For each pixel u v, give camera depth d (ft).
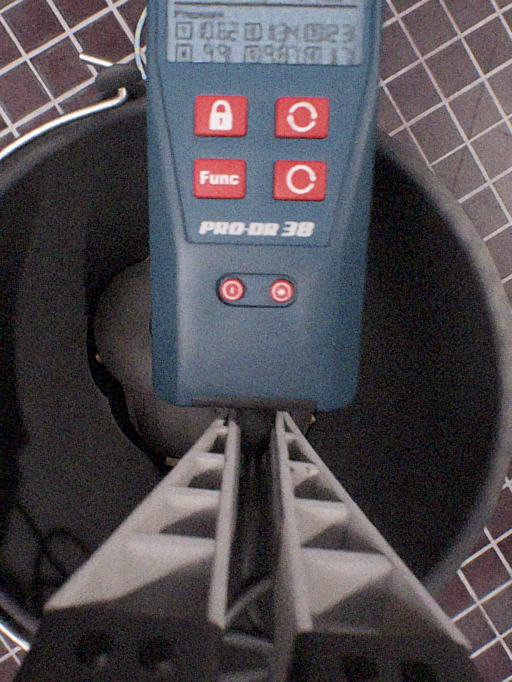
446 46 1.634
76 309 1.343
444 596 1.747
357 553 0.286
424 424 1.031
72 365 1.379
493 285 0.782
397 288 1.087
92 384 1.519
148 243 1.495
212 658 0.212
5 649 1.622
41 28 1.521
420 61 1.630
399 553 0.898
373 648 0.224
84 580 0.244
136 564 0.280
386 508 1.022
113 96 0.690
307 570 0.281
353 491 1.166
